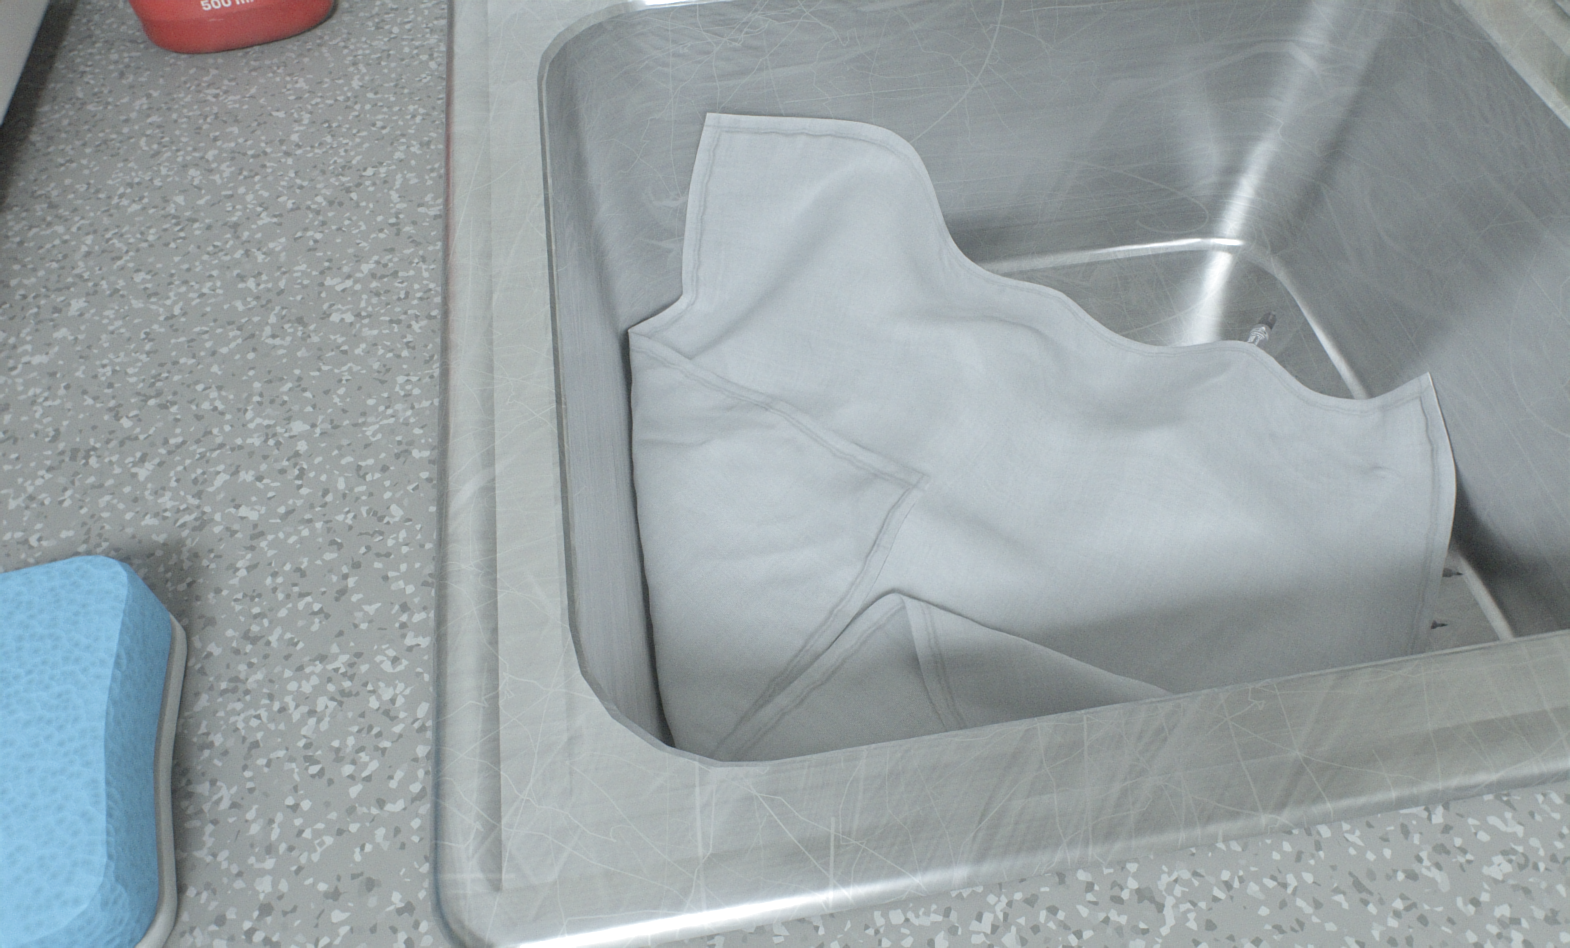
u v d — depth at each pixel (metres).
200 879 0.281
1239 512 0.506
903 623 0.475
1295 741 0.300
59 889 0.245
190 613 0.325
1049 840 0.282
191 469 0.355
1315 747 0.299
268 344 0.387
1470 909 0.277
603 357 0.505
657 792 0.291
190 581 0.331
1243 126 0.611
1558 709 0.305
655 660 0.492
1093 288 0.643
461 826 0.284
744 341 0.580
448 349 0.380
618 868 0.280
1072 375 0.580
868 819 0.287
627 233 0.579
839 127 0.568
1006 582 0.488
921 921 0.275
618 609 0.406
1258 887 0.280
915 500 0.489
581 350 0.434
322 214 0.426
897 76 0.555
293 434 0.364
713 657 0.476
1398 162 0.555
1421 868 0.282
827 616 0.491
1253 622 0.492
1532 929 0.274
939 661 0.460
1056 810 0.287
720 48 0.528
